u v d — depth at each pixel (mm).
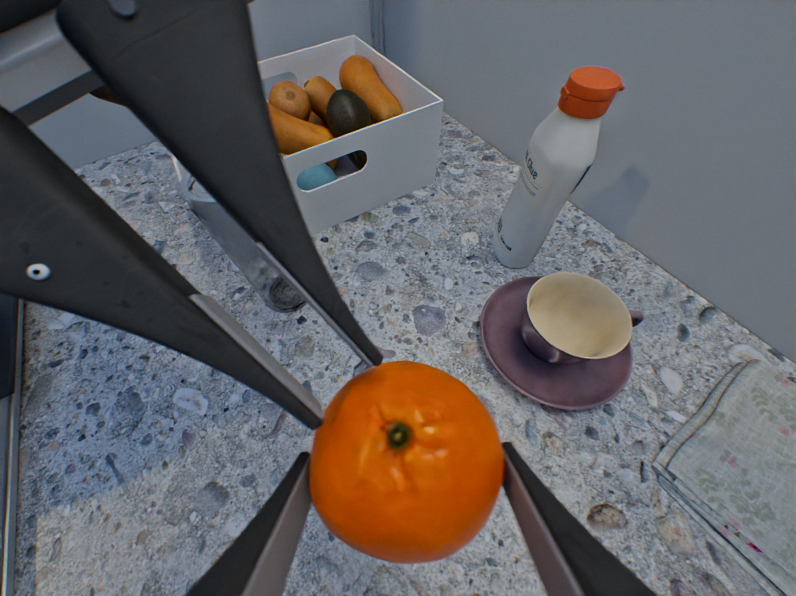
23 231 56
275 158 71
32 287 57
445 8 466
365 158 445
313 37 580
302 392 80
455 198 455
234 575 61
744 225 292
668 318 340
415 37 550
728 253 313
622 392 302
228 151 67
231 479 278
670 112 299
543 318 331
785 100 238
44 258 57
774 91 240
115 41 60
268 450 289
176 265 412
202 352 68
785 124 243
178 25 63
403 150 398
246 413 308
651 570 234
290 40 565
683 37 268
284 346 344
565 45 350
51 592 243
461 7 441
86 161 538
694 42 264
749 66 245
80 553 255
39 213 57
